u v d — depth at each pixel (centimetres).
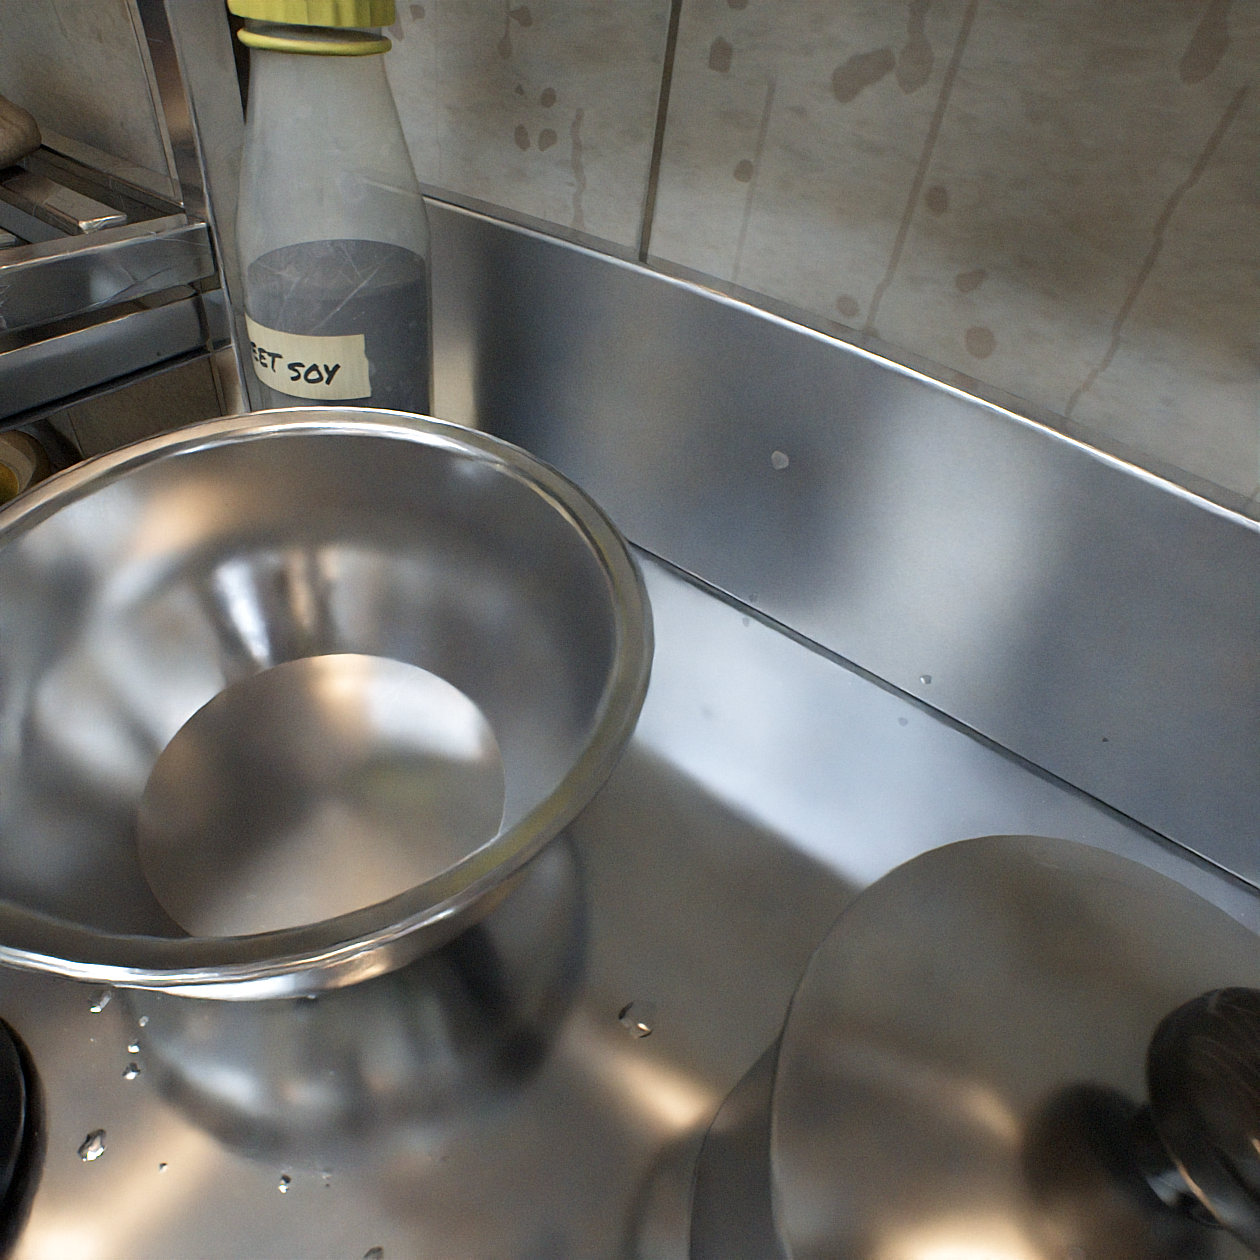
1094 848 11.8
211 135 29.4
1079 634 20.0
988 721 23.2
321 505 21.2
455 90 24.8
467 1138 14.2
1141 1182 7.8
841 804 21.3
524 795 18.9
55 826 15.3
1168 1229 7.5
